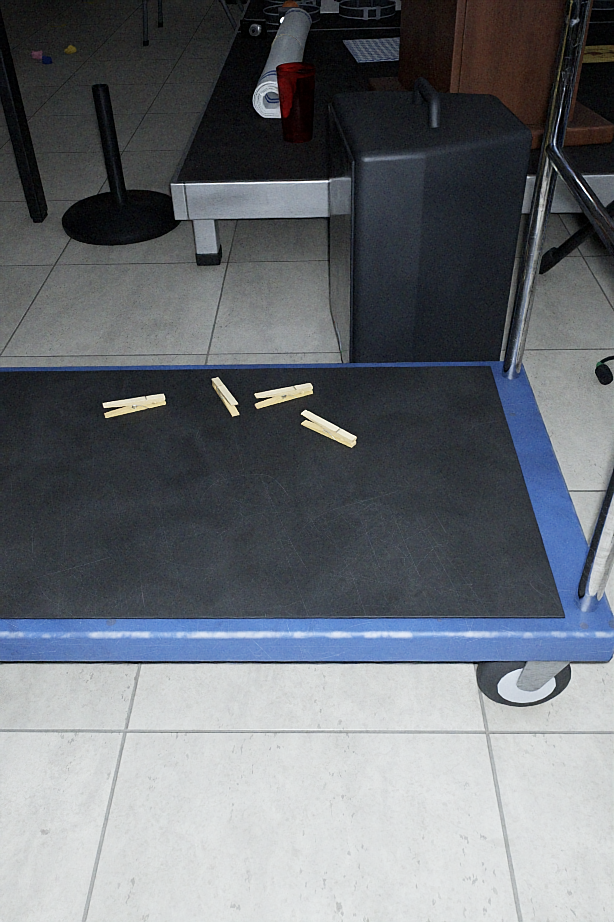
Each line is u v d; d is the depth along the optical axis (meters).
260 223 1.986
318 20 2.913
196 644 0.788
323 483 0.946
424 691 0.916
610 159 1.695
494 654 0.788
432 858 0.769
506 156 1.071
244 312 1.630
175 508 0.919
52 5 4.474
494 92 1.713
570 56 0.854
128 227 1.910
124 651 0.797
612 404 1.344
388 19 2.913
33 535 0.890
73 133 2.608
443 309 1.181
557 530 0.878
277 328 1.576
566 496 0.921
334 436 1.007
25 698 0.923
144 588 0.824
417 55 1.893
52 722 0.898
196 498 0.931
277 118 1.993
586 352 1.475
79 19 4.131
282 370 1.142
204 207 1.688
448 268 1.140
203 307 1.652
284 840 0.787
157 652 0.797
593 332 1.530
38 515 0.916
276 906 0.739
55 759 0.862
